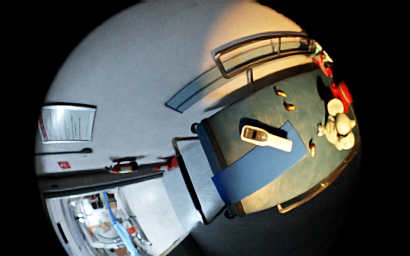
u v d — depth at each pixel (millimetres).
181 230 1687
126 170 905
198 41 192
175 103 486
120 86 248
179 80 365
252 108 386
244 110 406
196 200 400
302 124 265
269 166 361
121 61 154
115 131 473
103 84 186
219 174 477
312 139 240
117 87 243
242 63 310
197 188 1452
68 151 266
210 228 1361
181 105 521
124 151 760
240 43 150
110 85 213
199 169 1424
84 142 349
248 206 408
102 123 351
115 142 570
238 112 421
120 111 367
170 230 1868
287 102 292
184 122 764
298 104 260
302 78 203
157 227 2143
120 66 170
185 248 1287
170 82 358
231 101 681
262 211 986
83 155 391
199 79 376
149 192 2125
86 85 127
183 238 1399
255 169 393
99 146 488
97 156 570
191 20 95
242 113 412
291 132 299
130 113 420
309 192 647
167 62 252
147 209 2281
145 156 1121
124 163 915
